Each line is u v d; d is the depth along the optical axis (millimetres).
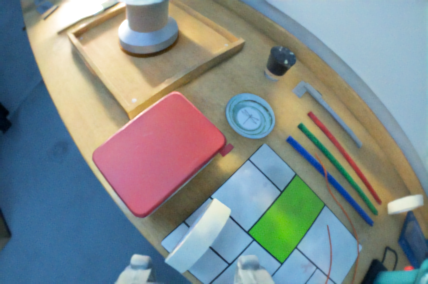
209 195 352
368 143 469
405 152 420
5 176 983
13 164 1037
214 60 445
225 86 446
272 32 527
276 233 340
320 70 496
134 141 283
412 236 341
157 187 265
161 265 1038
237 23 551
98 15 490
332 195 387
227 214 251
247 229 335
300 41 491
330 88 507
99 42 437
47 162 1118
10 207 916
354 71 434
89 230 1029
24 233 886
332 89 503
